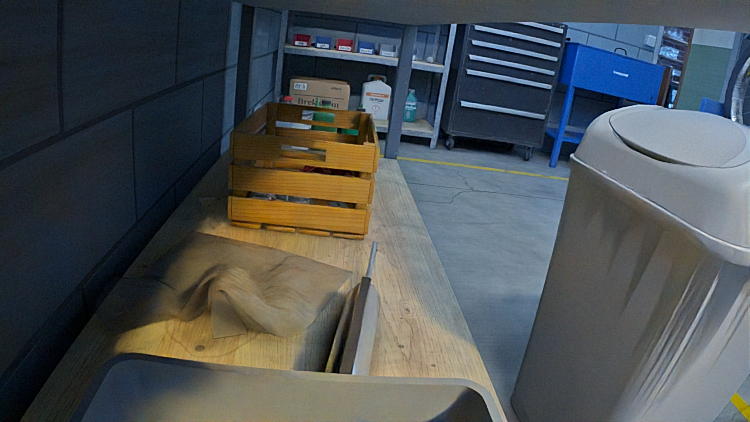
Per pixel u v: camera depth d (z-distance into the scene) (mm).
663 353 497
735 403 892
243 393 333
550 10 390
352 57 2654
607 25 3083
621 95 2803
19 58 421
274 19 2452
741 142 468
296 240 920
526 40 2649
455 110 2790
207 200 1042
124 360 311
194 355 558
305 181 902
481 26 2568
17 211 457
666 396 526
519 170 2753
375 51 2953
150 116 878
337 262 859
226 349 582
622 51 3169
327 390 338
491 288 1334
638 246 548
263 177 894
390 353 630
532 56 2691
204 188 1109
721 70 3541
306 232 946
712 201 436
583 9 333
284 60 2976
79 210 619
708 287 446
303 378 333
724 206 423
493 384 933
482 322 1158
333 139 1268
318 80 2822
